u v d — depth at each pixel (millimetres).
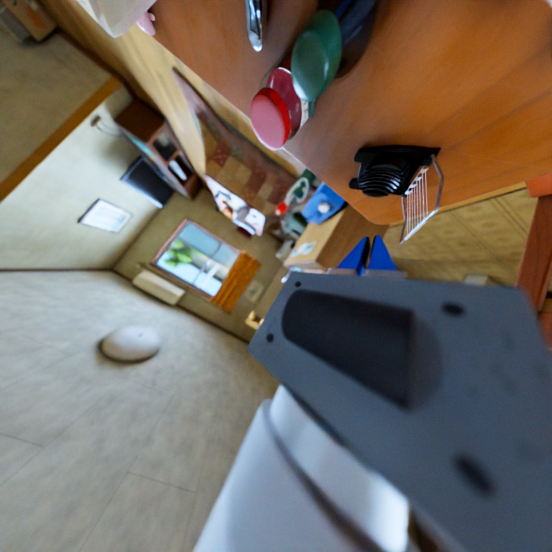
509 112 128
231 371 1887
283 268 3055
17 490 585
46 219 1410
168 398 1191
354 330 60
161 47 894
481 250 890
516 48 106
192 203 2682
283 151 1064
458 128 151
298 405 64
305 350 81
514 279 935
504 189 611
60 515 589
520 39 103
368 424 51
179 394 1268
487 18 103
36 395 824
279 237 2948
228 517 51
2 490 571
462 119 145
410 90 147
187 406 1218
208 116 1146
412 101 152
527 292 286
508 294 54
